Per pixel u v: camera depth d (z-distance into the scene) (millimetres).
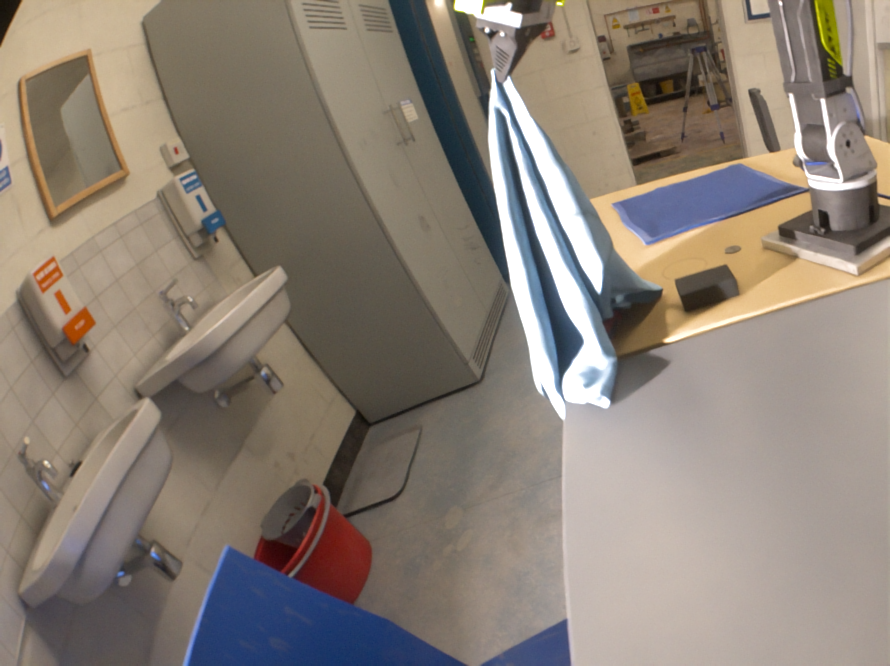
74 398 319
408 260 1345
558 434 1464
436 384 1637
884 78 2866
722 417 417
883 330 494
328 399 1371
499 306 2150
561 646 522
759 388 443
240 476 860
